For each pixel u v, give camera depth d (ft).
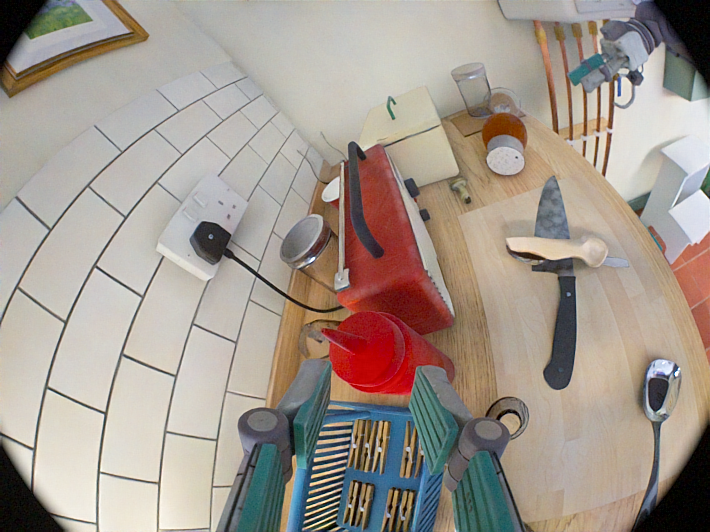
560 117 1.485
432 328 0.819
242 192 1.254
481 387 0.645
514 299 0.737
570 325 0.524
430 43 1.301
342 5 1.092
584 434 0.304
